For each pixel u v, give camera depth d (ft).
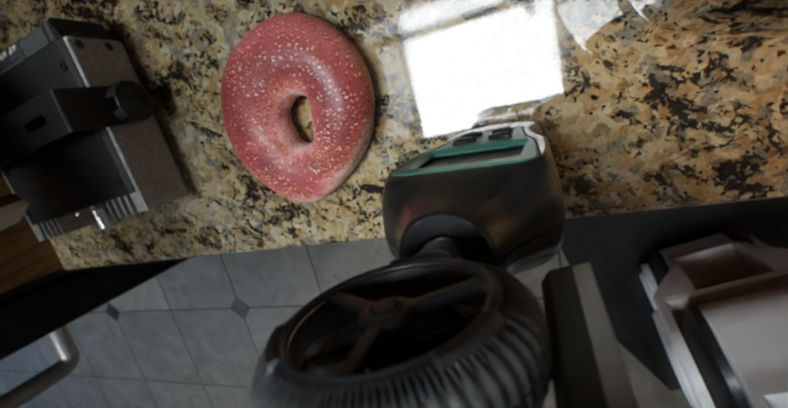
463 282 0.206
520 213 0.310
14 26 0.943
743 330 1.403
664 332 1.691
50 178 0.852
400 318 0.190
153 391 6.852
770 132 0.528
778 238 2.612
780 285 1.635
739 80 0.522
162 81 0.846
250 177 0.849
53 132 0.702
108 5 0.830
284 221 0.856
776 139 0.529
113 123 0.752
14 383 8.658
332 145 0.674
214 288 5.473
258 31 0.648
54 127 0.697
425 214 0.295
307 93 0.656
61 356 1.291
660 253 2.557
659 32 0.534
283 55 0.633
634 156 0.591
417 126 0.689
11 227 1.110
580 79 0.583
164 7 0.785
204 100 0.825
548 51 0.586
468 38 0.617
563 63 0.584
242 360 5.768
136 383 6.956
